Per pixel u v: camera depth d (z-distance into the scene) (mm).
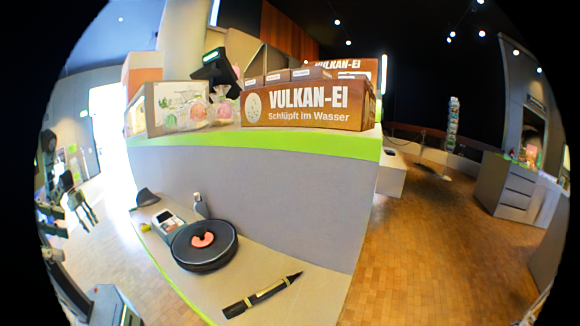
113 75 2846
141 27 1749
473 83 3255
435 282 869
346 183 228
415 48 4437
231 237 332
